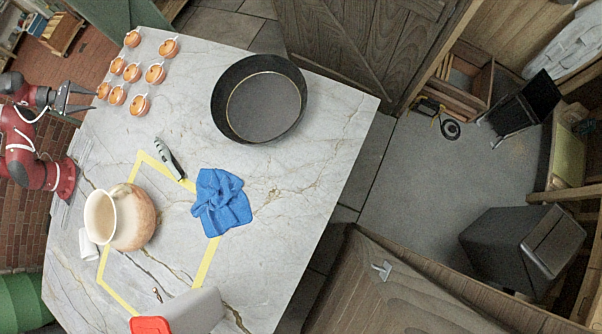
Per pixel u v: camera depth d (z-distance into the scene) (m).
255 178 0.816
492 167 1.502
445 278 0.262
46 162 0.703
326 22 0.996
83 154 0.857
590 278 0.636
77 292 0.786
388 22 0.829
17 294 0.820
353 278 0.749
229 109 0.856
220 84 0.809
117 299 0.773
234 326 0.739
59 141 1.390
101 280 0.790
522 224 0.960
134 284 0.781
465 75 1.621
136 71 0.879
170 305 0.556
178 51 0.927
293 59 1.498
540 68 1.181
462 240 1.390
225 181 0.786
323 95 0.846
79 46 2.014
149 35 0.965
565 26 0.850
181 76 0.903
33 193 1.222
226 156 0.834
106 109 0.916
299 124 0.835
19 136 0.508
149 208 0.736
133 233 0.669
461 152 1.535
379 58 1.078
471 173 1.508
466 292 0.208
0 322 0.570
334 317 0.722
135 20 1.257
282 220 0.789
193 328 0.537
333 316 0.743
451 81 1.619
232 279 0.767
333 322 0.699
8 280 0.812
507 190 1.467
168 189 0.830
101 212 0.717
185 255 0.789
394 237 1.483
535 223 0.871
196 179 0.829
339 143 0.816
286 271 0.762
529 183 1.459
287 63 0.803
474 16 1.276
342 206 1.537
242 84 0.869
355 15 0.887
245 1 1.854
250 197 0.807
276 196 0.802
